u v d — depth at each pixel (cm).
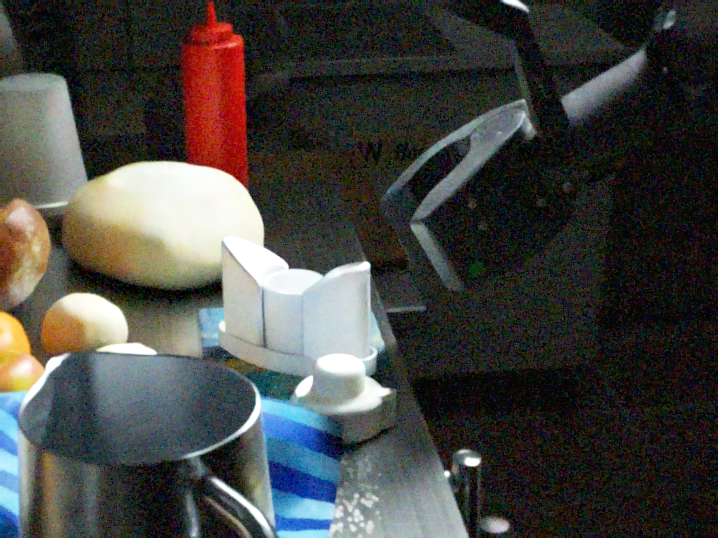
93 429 72.2
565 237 268.2
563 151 104.4
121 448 72.8
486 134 105.9
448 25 277.2
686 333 320.2
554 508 255.2
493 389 296.5
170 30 289.2
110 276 121.6
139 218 120.0
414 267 266.0
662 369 304.2
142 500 61.5
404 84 251.9
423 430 99.2
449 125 256.1
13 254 112.6
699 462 269.4
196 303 118.8
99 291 121.1
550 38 267.4
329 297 103.6
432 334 272.0
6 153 132.4
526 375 302.1
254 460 64.8
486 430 280.9
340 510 90.0
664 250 320.9
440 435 279.2
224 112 133.6
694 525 249.9
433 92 253.2
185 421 71.9
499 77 254.0
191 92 133.3
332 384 97.0
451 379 300.9
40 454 62.4
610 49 253.5
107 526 61.9
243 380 68.2
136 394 71.5
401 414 101.3
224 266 107.9
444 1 290.5
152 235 118.8
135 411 71.9
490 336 274.1
